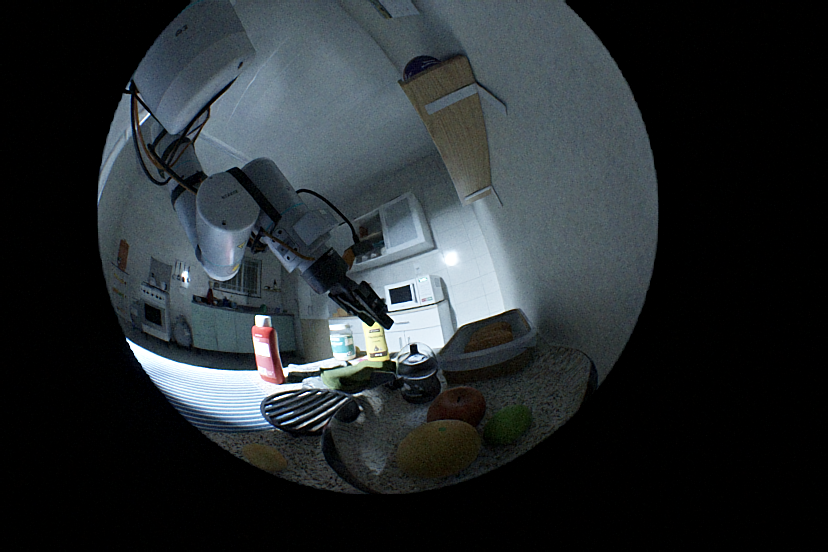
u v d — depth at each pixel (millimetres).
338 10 669
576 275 103
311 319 1991
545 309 215
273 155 1861
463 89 212
